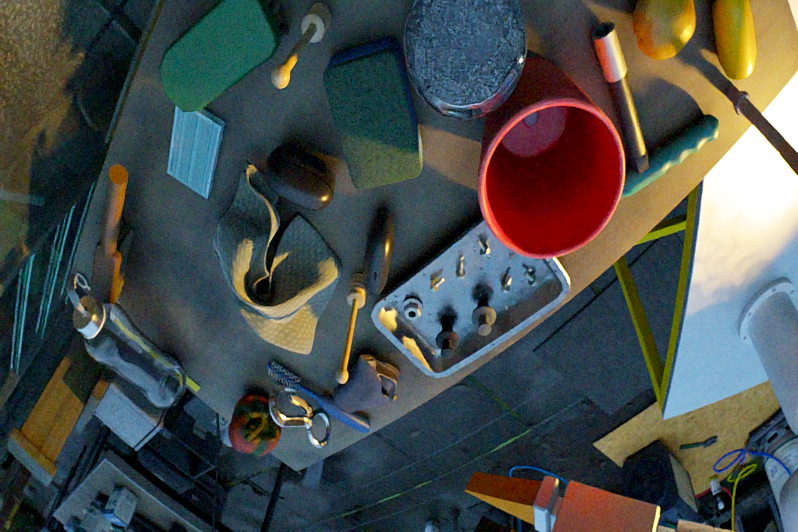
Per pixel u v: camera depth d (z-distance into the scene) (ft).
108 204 1.352
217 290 1.714
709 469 5.505
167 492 3.202
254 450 1.797
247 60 1.130
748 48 0.845
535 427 5.536
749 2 0.892
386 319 1.518
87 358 2.121
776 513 4.846
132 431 2.227
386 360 1.679
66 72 3.793
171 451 5.248
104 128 3.959
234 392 2.019
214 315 1.788
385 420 1.860
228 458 7.732
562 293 1.296
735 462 5.359
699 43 0.974
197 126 1.384
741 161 1.462
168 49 1.174
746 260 1.632
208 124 1.360
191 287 1.746
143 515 3.147
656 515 0.675
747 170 1.468
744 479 5.609
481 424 5.704
